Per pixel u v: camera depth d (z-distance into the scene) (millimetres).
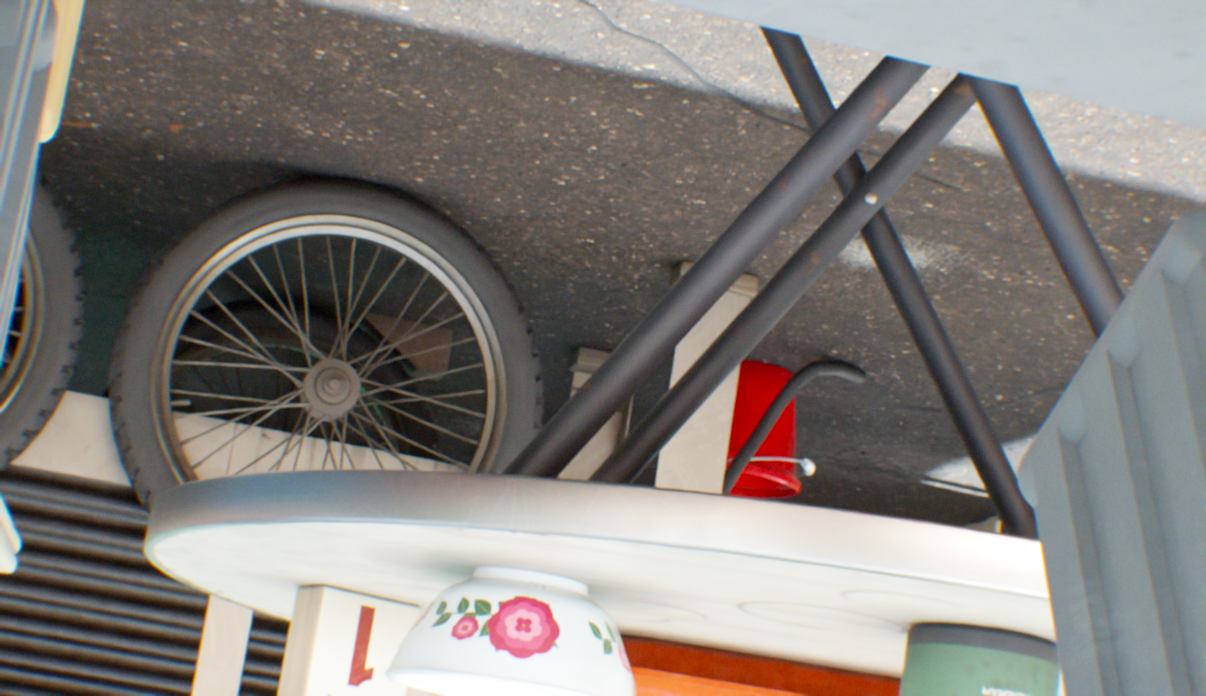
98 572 3369
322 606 1519
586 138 3135
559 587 1334
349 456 3387
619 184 3302
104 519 3390
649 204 3370
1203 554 108
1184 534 110
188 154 3475
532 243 3650
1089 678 117
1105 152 2891
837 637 1401
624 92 2944
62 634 3346
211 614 3390
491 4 2731
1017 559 1159
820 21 505
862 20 501
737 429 4093
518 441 3430
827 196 3215
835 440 4655
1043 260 3343
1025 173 1395
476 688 1406
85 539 3375
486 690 1408
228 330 4180
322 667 1515
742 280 3621
